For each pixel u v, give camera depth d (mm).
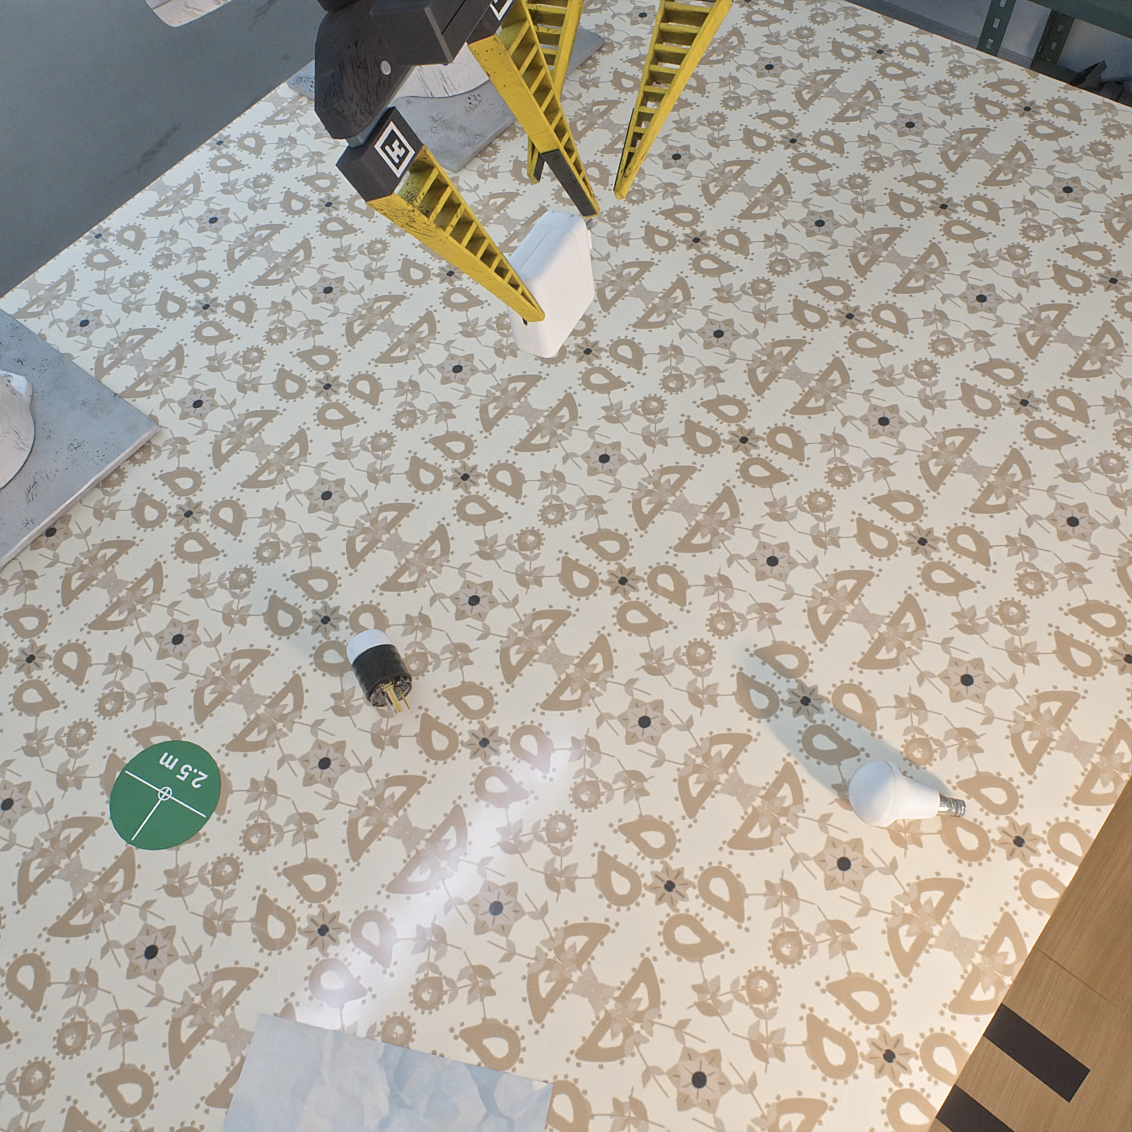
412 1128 655
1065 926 1306
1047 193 1004
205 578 866
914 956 682
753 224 1014
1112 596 795
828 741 757
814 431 890
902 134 1059
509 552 855
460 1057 674
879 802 689
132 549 886
